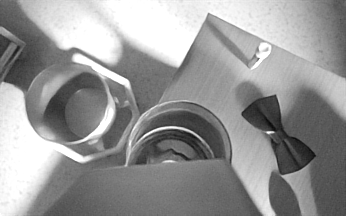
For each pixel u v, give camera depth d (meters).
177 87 0.459
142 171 0.055
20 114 1.374
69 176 1.329
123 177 0.052
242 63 0.463
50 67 1.036
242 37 0.469
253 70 0.461
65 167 1.335
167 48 1.409
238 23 1.421
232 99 0.455
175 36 1.417
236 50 0.466
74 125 1.269
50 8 1.449
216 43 0.469
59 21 1.438
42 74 1.041
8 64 1.256
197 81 0.460
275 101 0.436
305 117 0.449
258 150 0.443
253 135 0.446
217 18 0.475
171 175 0.051
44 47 1.420
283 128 0.443
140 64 1.399
